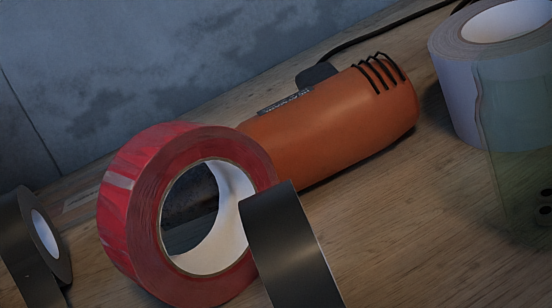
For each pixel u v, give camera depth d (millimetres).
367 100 453
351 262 376
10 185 818
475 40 454
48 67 796
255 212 296
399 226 385
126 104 824
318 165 457
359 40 743
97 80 811
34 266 467
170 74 827
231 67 840
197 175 476
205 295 385
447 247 343
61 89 804
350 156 461
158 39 814
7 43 780
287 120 462
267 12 834
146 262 363
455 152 431
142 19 805
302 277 267
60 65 798
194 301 381
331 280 264
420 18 729
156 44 815
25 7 775
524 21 444
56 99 806
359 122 452
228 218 434
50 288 466
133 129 833
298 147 453
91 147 827
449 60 403
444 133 463
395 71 463
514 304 276
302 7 841
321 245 408
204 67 833
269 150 455
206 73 835
